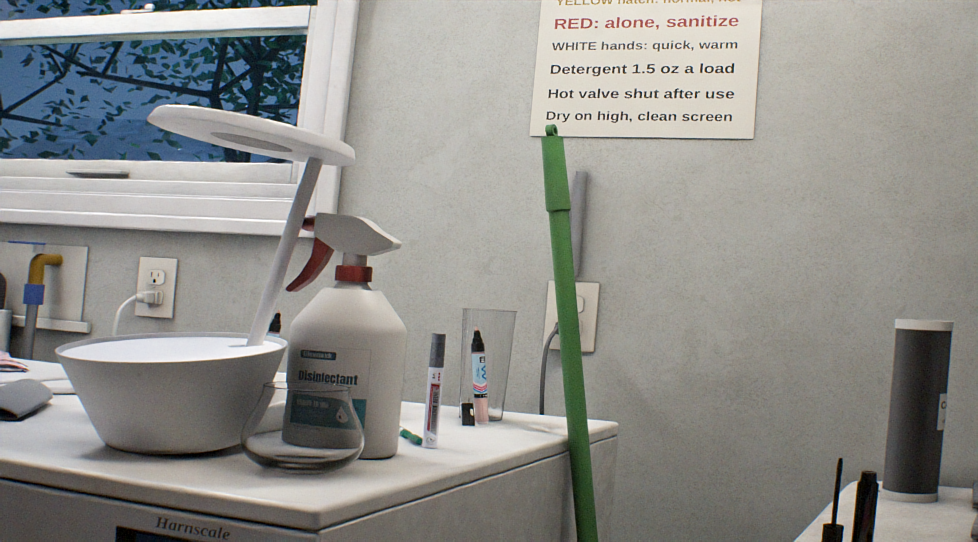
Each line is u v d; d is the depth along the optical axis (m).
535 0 1.733
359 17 1.826
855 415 1.524
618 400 1.629
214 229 1.851
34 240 1.993
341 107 1.800
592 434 1.405
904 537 1.126
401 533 0.973
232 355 1.054
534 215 1.698
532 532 1.243
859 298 1.539
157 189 1.990
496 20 1.750
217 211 1.861
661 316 1.622
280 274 1.128
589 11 1.701
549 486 1.283
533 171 1.705
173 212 1.888
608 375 1.637
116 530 0.906
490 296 1.706
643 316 1.630
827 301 1.552
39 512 0.936
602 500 1.452
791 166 1.586
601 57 1.687
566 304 1.330
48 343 1.961
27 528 0.939
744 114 1.612
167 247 1.898
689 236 1.621
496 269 1.708
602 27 1.692
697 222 1.620
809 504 1.530
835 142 1.570
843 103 1.572
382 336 1.100
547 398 1.662
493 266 1.710
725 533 1.561
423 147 1.766
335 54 1.812
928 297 1.510
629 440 1.618
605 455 1.453
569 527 1.348
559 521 1.317
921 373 1.333
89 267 1.947
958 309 1.496
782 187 1.587
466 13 1.767
